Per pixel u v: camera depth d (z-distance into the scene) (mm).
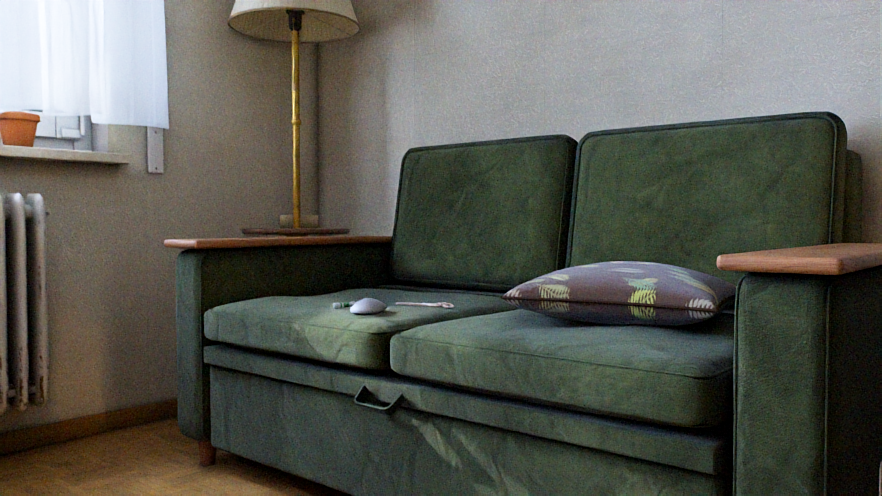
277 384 1693
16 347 1959
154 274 2387
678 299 1263
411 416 1422
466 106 2416
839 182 1551
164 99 2239
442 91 2480
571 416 1187
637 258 1786
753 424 994
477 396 1324
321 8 2325
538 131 2240
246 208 2648
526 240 1998
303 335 1578
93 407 2246
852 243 1495
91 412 2241
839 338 953
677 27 1953
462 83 2424
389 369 1567
